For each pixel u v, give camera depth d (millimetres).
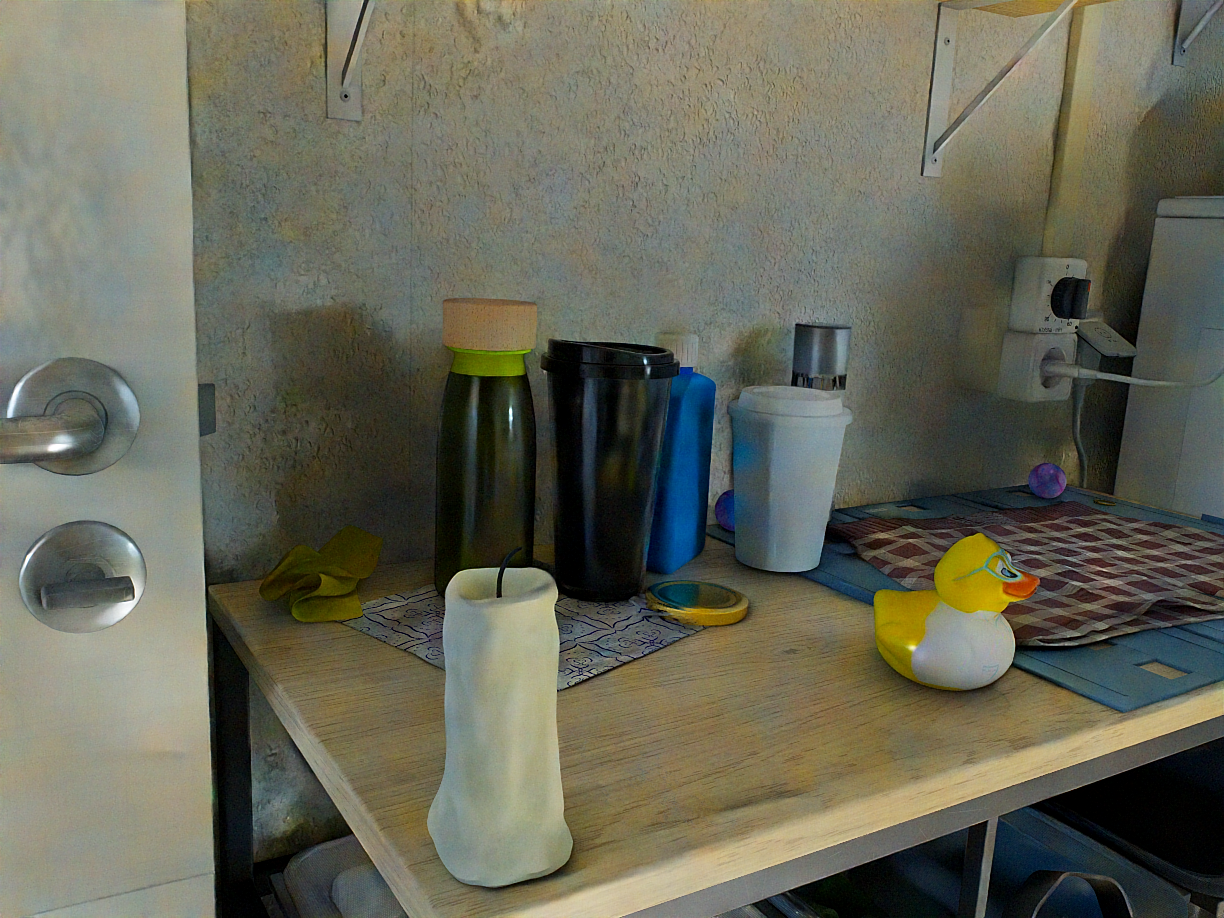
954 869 914
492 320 665
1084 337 1072
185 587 546
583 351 684
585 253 845
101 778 545
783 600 756
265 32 691
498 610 394
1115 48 1116
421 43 744
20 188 475
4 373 487
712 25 861
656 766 512
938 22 980
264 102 700
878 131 974
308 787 816
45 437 444
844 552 870
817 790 497
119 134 489
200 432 547
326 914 703
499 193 797
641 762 515
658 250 879
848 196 971
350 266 751
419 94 751
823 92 933
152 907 572
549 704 415
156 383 519
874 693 607
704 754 526
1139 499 1163
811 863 490
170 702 554
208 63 678
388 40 732
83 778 541
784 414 778
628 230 860
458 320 670
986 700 606
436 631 663
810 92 925
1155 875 808
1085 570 824
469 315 666
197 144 684
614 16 815
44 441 443
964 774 526
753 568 826
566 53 802
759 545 809
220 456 732
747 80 889
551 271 832
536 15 783
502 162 793
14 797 527
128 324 507
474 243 795
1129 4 1113
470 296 802
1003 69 936
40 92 471
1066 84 1083
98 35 477
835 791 497
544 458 864
